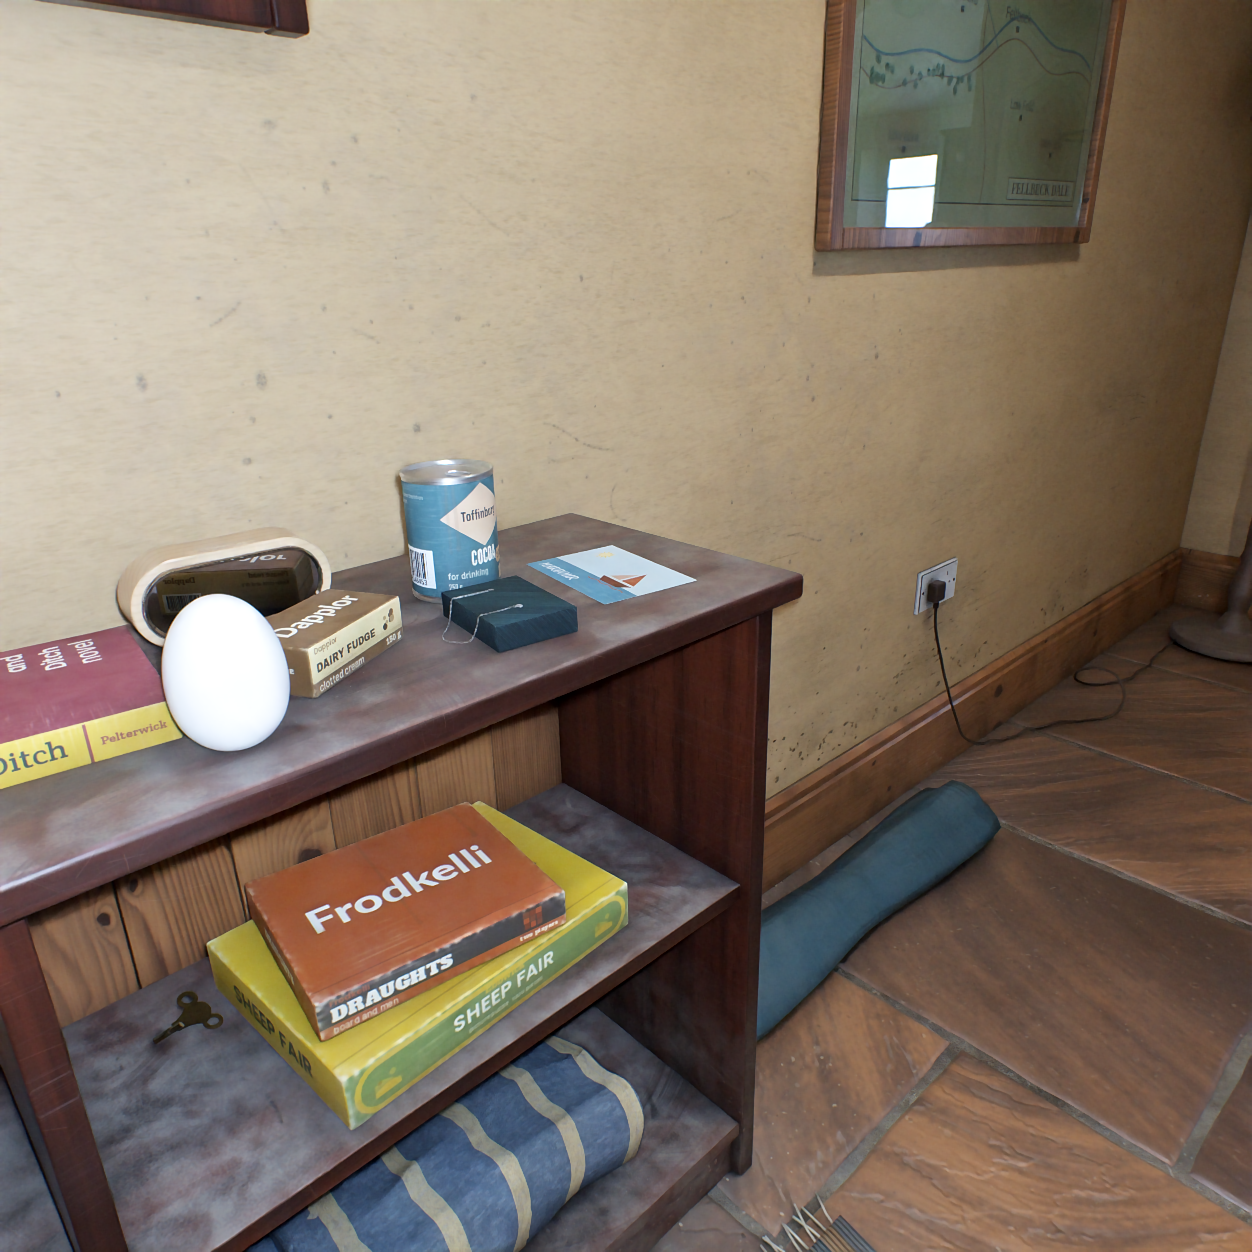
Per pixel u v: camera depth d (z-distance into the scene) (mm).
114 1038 847
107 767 581
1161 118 2068
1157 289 2306
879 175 1406
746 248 1268
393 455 980
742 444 1367
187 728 570
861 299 1478
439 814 1004
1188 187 2274
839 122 1288
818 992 1474
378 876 905
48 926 830
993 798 1979
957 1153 1209
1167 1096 1283
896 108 1393
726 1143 1141
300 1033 774
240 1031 850
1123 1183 1168
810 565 1570
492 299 1015
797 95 1261
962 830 1760
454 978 830
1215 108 2261
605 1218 1043
